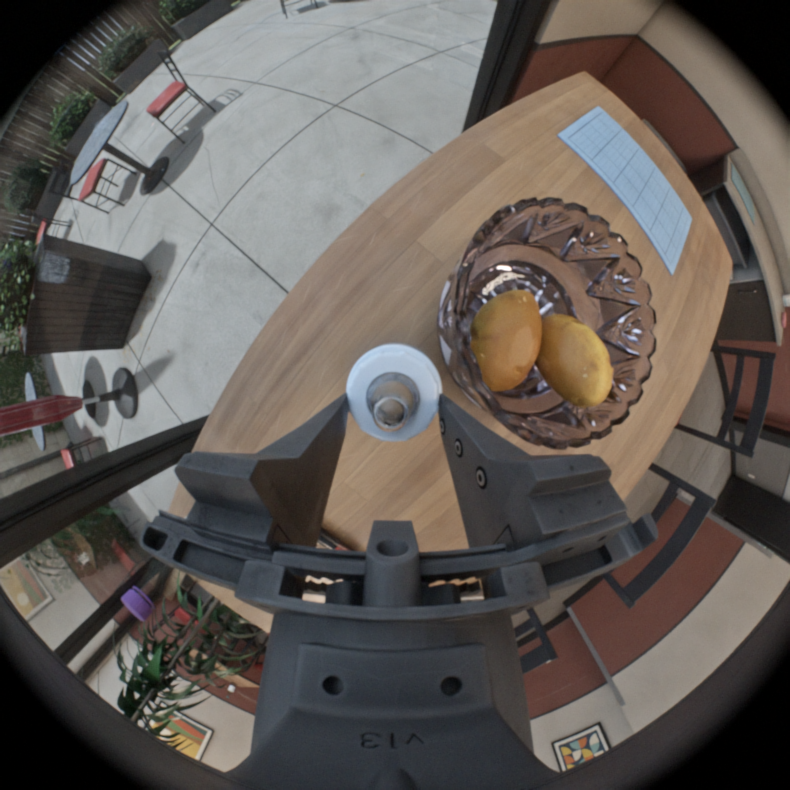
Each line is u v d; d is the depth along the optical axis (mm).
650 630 689
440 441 273
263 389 271
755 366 706
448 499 285
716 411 1266
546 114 195
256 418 276
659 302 234
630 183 202
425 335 257
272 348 263
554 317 182
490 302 179
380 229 240
